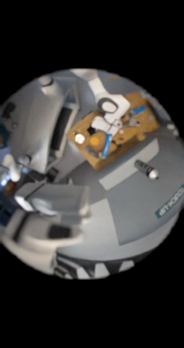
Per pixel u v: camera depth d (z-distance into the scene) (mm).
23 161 459
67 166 1729
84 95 792
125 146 594
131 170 383
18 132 1153
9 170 314
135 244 114
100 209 404
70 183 175
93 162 714
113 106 181
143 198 235
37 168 738
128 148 600
